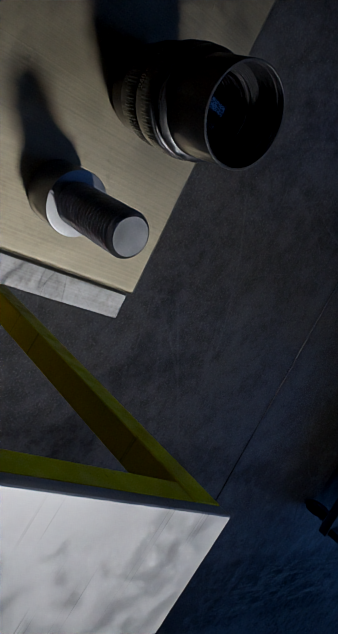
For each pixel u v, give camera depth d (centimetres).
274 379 190.1
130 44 26.2
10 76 23.9
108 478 47.9
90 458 157.5
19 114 24.8
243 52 29.8
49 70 24.7
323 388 210.1
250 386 184.3
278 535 241.7
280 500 229.1
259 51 130.4
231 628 255.9
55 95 25.3
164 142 24.4
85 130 26.8
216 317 161.1
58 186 25.0
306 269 174.3
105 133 27.4
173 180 30.8
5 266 28.2
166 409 166.3
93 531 44.5
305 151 152.3
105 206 23.1
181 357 160.2
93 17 24.8
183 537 52.0
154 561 51.1
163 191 30.8
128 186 29.4
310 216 164.7
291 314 179.9
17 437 139.9
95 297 32.0
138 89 24.1
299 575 272.4
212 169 137.6
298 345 189.3
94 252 30.0
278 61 134.6
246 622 262.0
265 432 201.2
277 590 265.7
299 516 244.9
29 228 27.4
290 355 189.3
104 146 27.7
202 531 53.4
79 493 42.1
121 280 31.8
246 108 24.4
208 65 21.8
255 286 164.6
